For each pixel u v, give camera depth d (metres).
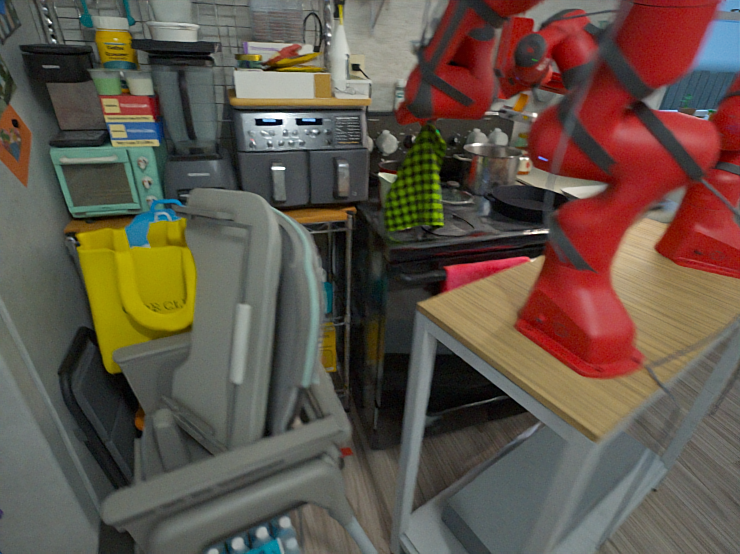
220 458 0.662
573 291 0.686
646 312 0.832
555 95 1.782
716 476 1.567
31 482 0.958
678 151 0.554
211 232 0.808
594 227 0.639
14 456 0.911
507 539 1.094
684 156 0.555
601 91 0.549
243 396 0.744
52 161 1.127
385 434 1.489
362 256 1.380
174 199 1.095
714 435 1.737
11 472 0.928
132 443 1.274
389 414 1.442
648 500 1.471
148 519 0.618
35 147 1.040
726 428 1.772
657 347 0.734
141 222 1.036
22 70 1.022
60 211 1.139
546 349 0.711
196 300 0.847
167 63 0.995
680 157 0.557
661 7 0.462
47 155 1.101
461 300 0.843
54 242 1.080
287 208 1.286
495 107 1.723
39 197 1.029
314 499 0.735
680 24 0.466
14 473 0.932
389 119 1.530
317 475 0.712
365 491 1.458
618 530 1.374
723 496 1.496
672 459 1.408
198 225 0.839
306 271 0.599
